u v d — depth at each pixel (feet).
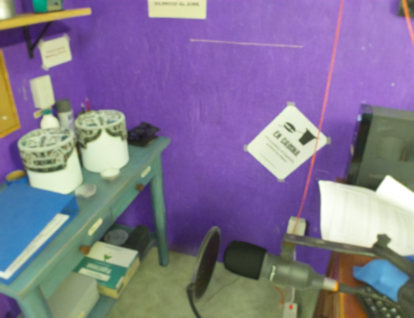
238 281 5.556
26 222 2.783
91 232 3.392
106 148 3.792
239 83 4.241
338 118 4.046
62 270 2.994
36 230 2.700
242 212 5.237
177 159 5.136
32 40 3.844
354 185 3.360
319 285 1.857
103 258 4.777
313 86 3.958
